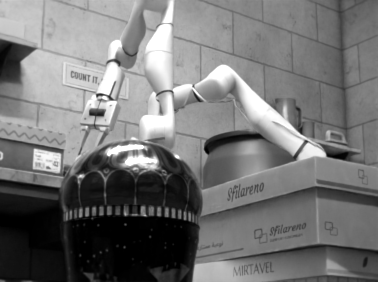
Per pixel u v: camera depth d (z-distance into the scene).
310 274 0.997
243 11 3.691
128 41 2.452
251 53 3.667
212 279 1.155
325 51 4.018
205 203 1.195
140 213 0.766
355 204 1.026
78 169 0.799
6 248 2.699
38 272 2.758
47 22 2.990
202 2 3.533
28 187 2.150
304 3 3.989
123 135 3.110
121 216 0.764
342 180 1.014
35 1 2.975
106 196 0.768
